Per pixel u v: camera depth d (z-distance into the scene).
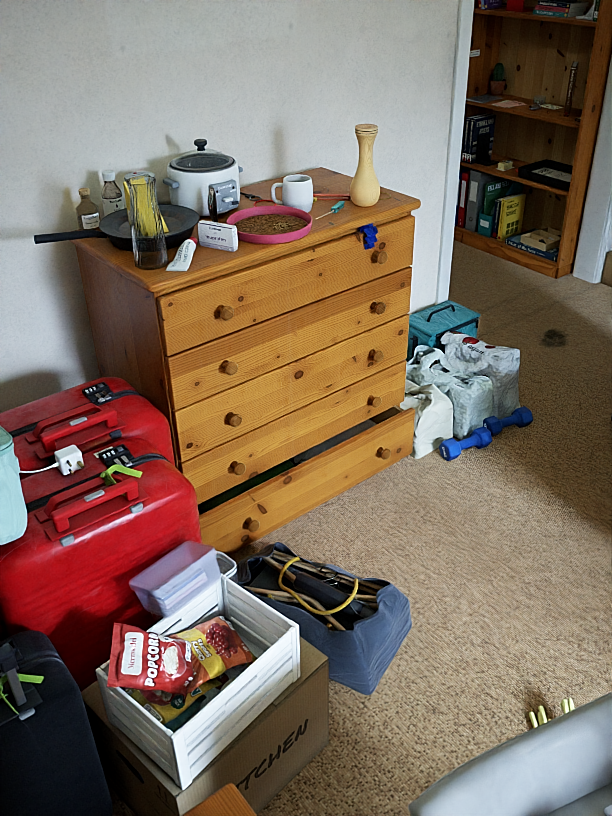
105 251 1.928
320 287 2.113
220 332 1.951
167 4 2.016
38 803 1.421
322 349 2.233
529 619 2.131
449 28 2.650
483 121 4.165
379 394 2.486
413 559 2.334
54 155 2.003
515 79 4.142
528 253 4.127
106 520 1.540
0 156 1.921
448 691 1.941
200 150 2.088
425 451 2.766
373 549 2.372
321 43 2.359
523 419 2.868
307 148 2.496
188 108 2.180
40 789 1.408
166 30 2.044
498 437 2.855
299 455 2.525
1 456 1.347
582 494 2.574
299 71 2.353
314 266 2.065
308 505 2.403
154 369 1.960
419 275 3.107
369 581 2.098
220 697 1.398
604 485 2.611
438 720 1.872
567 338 3.487
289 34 2.277
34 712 1.323
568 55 3.848
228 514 2.181
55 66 1.910
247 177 2.401
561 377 3.204
